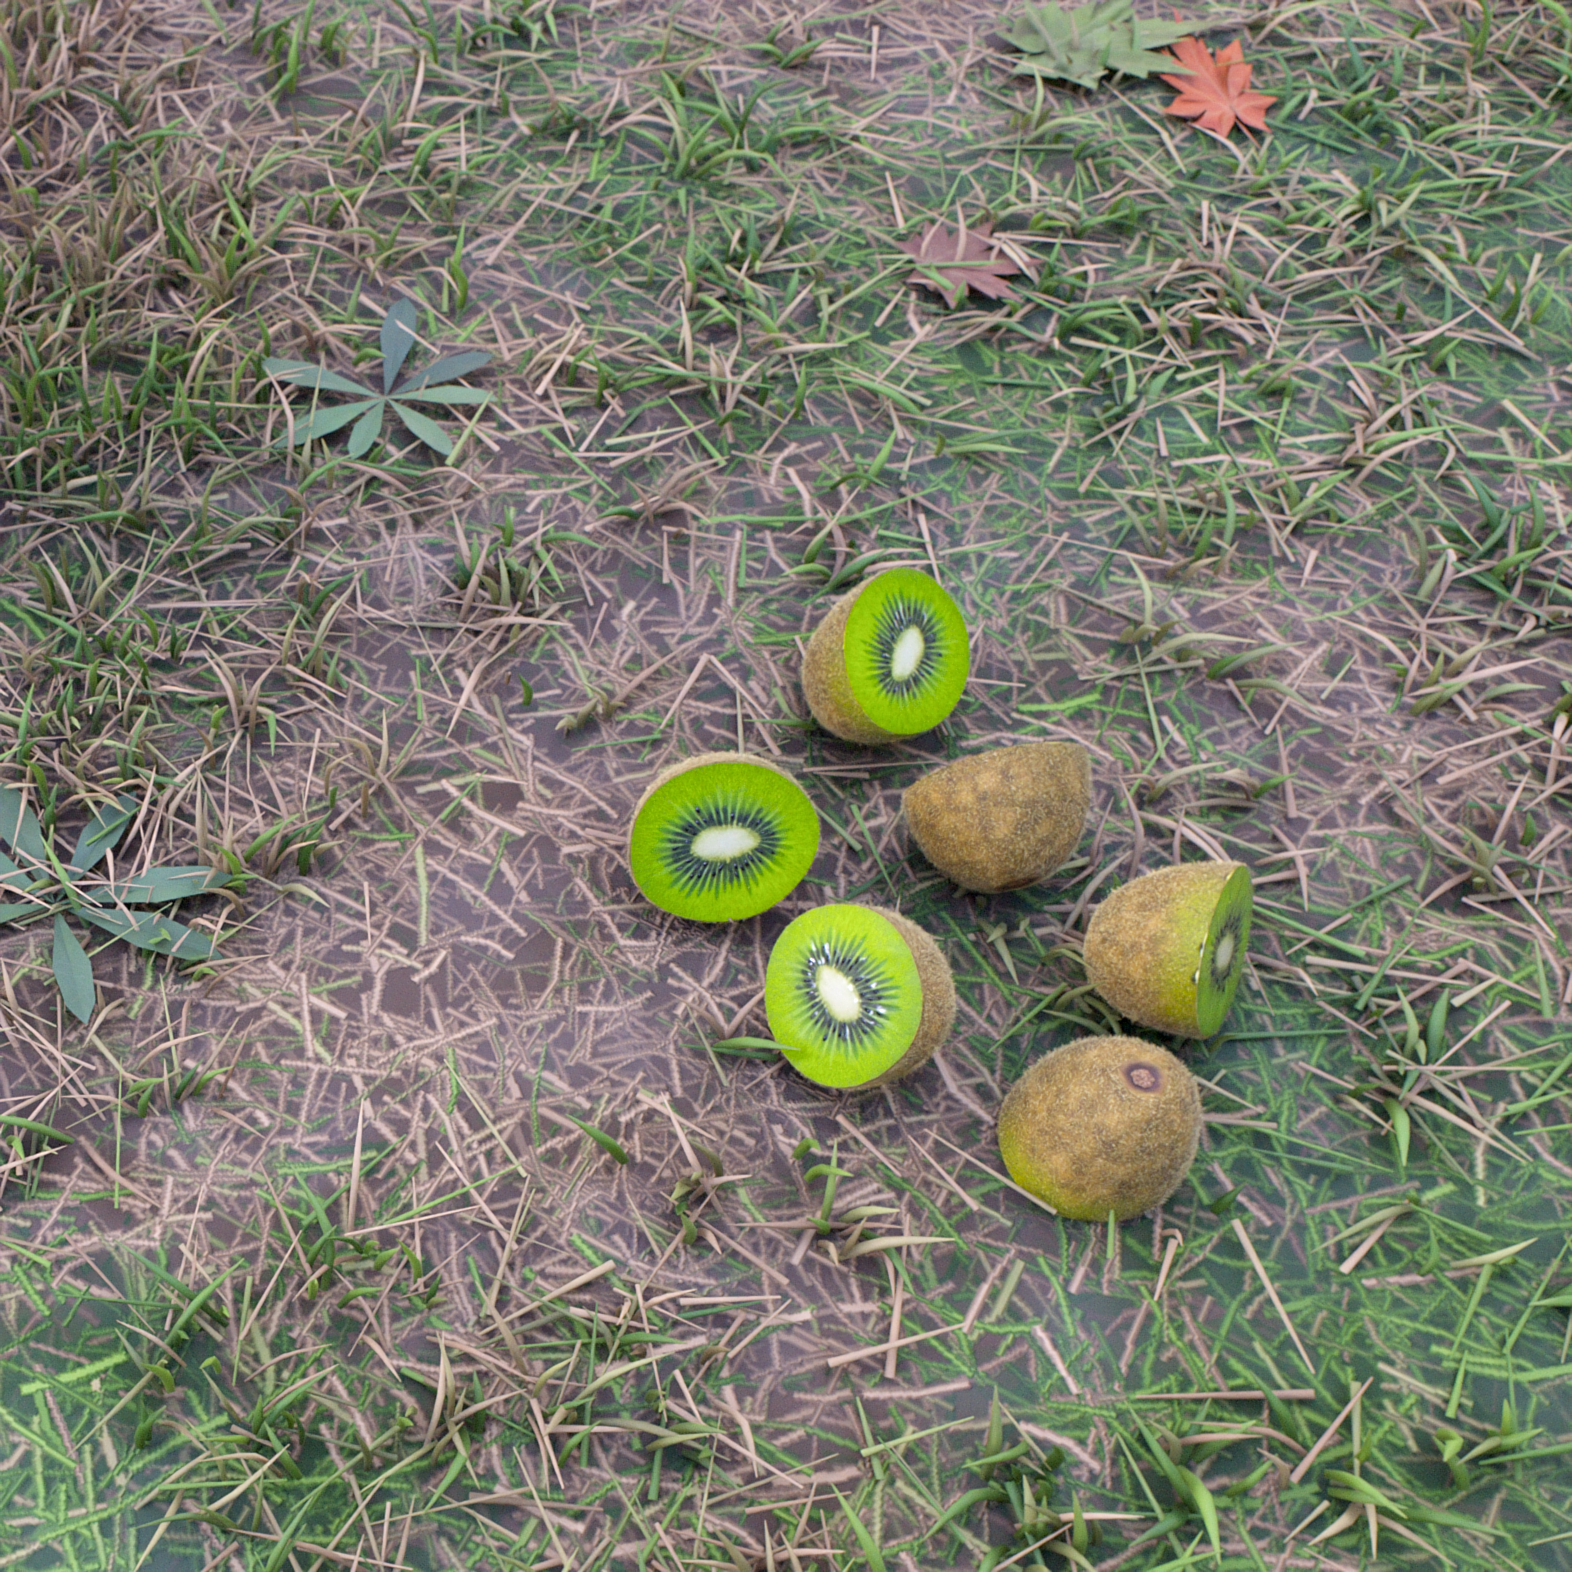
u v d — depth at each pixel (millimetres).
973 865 526
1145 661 592
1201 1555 428
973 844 522
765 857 520
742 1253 481
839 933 494
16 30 774
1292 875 552
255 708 564
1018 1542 446
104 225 698
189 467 642
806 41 772
